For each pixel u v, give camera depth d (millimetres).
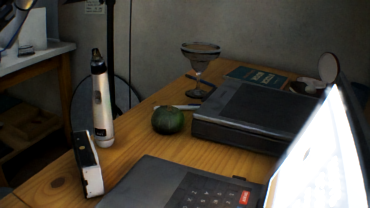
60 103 1793
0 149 1343
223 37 1176
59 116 1851
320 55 1031
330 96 331
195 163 523
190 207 393
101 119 512
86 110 1593
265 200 380
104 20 1393
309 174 268
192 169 480
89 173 391
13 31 597
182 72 1321
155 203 398
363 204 139
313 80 943
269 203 351
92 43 1482
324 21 973
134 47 1378
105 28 1409
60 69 1541
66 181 440
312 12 981
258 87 746
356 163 178
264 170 511
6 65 1130
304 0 976
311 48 1037
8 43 604
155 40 1315
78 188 429
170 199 408
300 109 635
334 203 179
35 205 375
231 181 455
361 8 884
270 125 555
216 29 1175
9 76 1190
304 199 242
